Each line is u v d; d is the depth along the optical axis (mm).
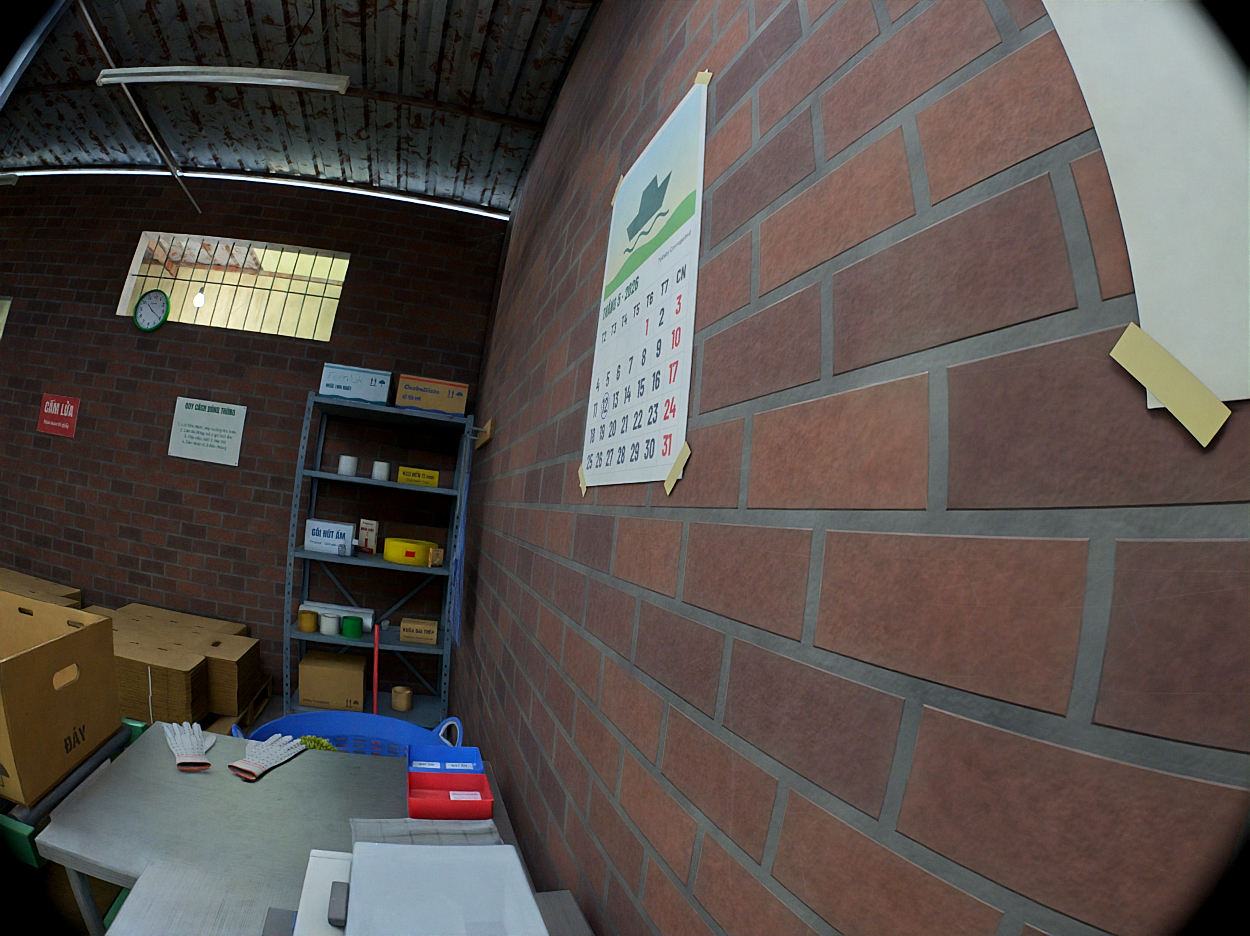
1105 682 149
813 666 321
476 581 2041
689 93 645
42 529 2071
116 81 1155
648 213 733
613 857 545
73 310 2217
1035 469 200
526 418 1417
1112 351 164
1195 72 100
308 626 2422
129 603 2311
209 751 836
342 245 2977
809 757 304
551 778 816
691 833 408
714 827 380
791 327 396
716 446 482
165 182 2483
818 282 369
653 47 853
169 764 723
